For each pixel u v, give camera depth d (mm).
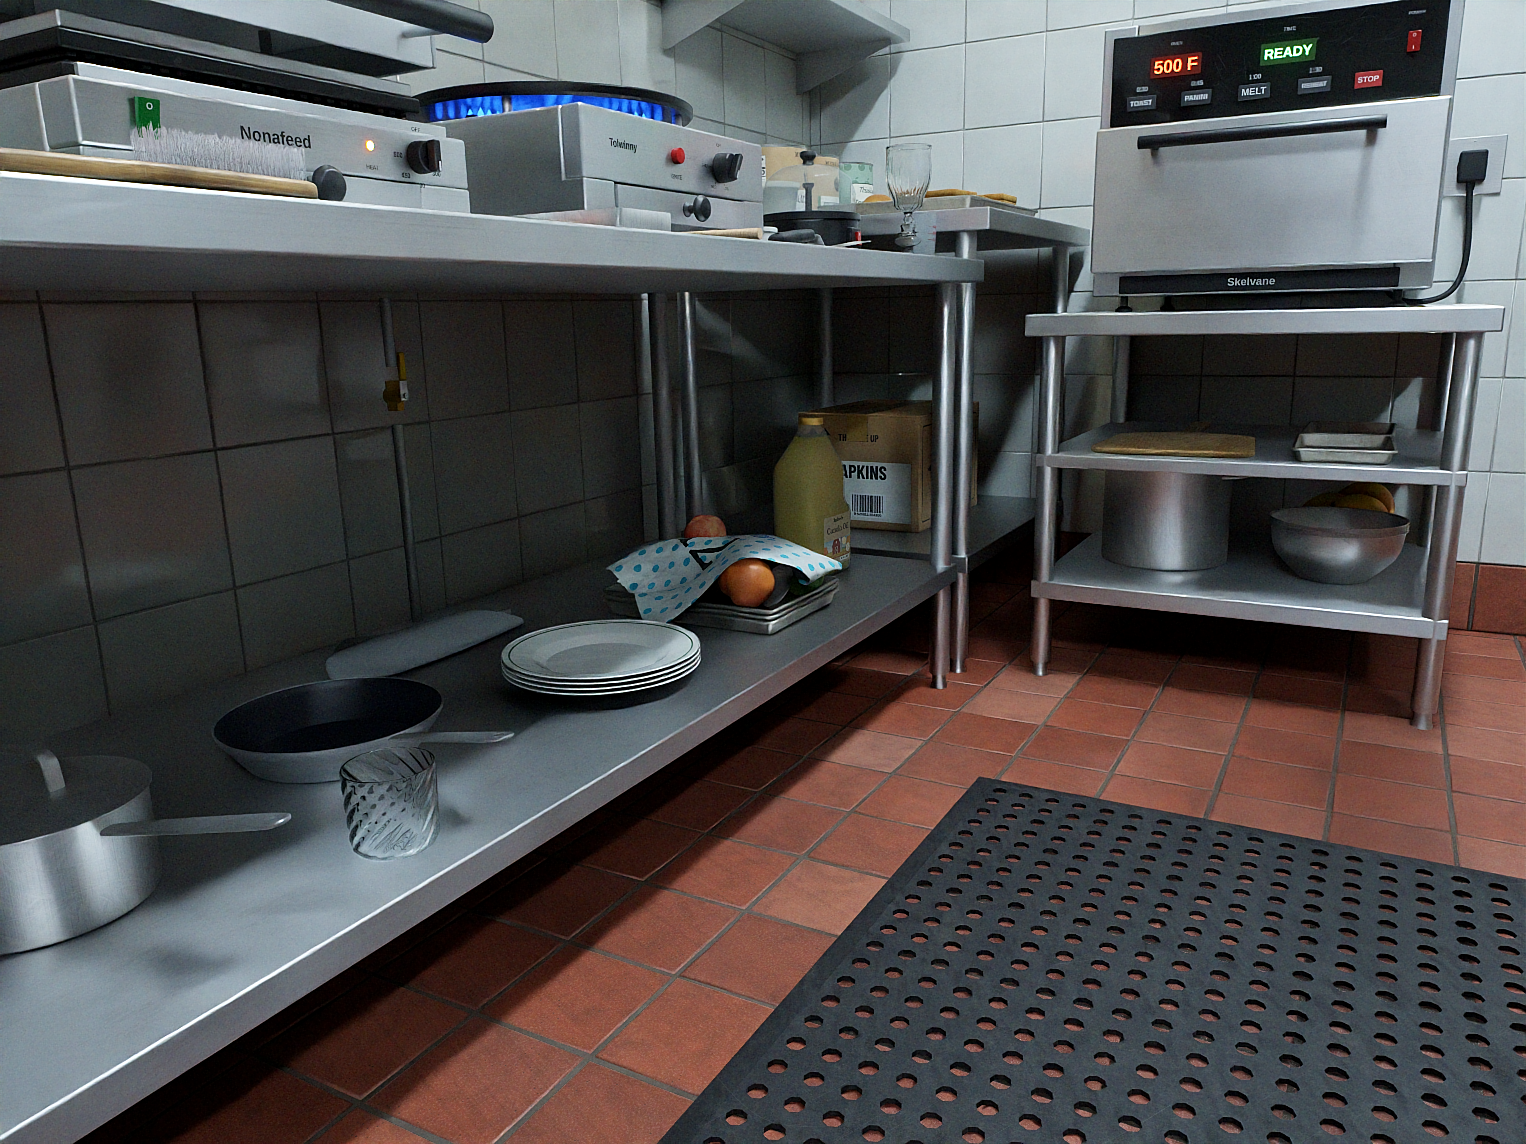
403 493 1764
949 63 2770
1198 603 2059
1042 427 2131
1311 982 1209
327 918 920
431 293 1873
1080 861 1500
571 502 2252
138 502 1465
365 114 1065
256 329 1593
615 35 2234
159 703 1453
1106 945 1293
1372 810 1625
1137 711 2040
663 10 2350
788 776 1791
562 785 1171
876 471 2455
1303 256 1874
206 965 857
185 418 1511
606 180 1334
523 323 2078
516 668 1425
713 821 1639
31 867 868
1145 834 1554
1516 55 2224
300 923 914
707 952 1302
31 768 963
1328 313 1827
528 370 2103
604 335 2294
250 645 1633
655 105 1451
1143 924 1329
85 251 659
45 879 875
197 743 1311
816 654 1632
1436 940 1282
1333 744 1869
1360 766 1780
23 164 622
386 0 972
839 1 2422
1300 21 1832
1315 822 1593
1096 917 1346
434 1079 1096
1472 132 2286
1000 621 2645
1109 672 2260
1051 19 2632
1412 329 1775
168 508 1502
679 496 2599
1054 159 2697
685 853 1543
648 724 1340
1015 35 2680
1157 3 2516
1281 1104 1026
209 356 1533
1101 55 2596
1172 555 2246
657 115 1524
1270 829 1576
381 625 1847
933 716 2040
